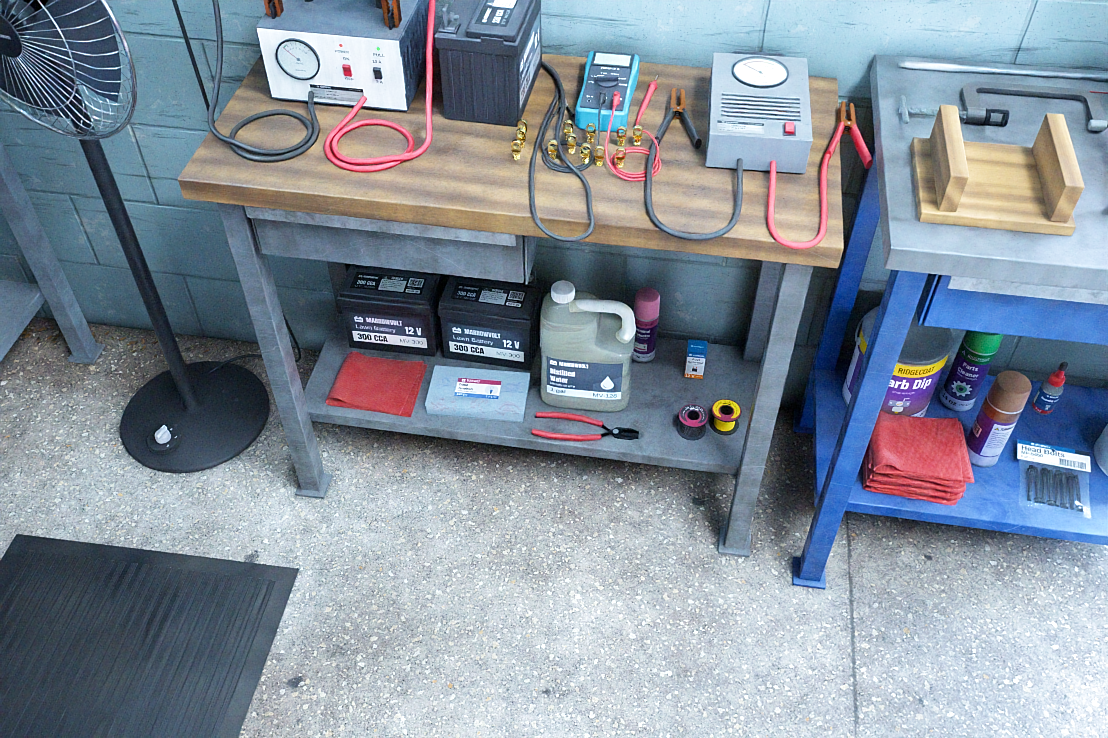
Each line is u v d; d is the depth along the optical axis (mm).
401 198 1564
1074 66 1708
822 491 1916
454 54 1613
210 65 1980
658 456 2053
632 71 1733
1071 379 2200
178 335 2564
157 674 1950
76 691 1931
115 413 2393
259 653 1981
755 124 1580
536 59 1755
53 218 2347
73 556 2128
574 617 2035
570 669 1961
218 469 2283
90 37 1597
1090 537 1937
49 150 2202
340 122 1677
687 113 1683
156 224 2308
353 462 2295
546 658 1976
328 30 1633
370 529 2175
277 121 1701
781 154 1577
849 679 1948
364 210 1580
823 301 2154
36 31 1577
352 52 1646
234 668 1960
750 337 2177
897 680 1947
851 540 2156
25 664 1968
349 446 2326
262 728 1885
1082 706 1914
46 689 1932
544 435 2078
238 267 1771
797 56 1771
